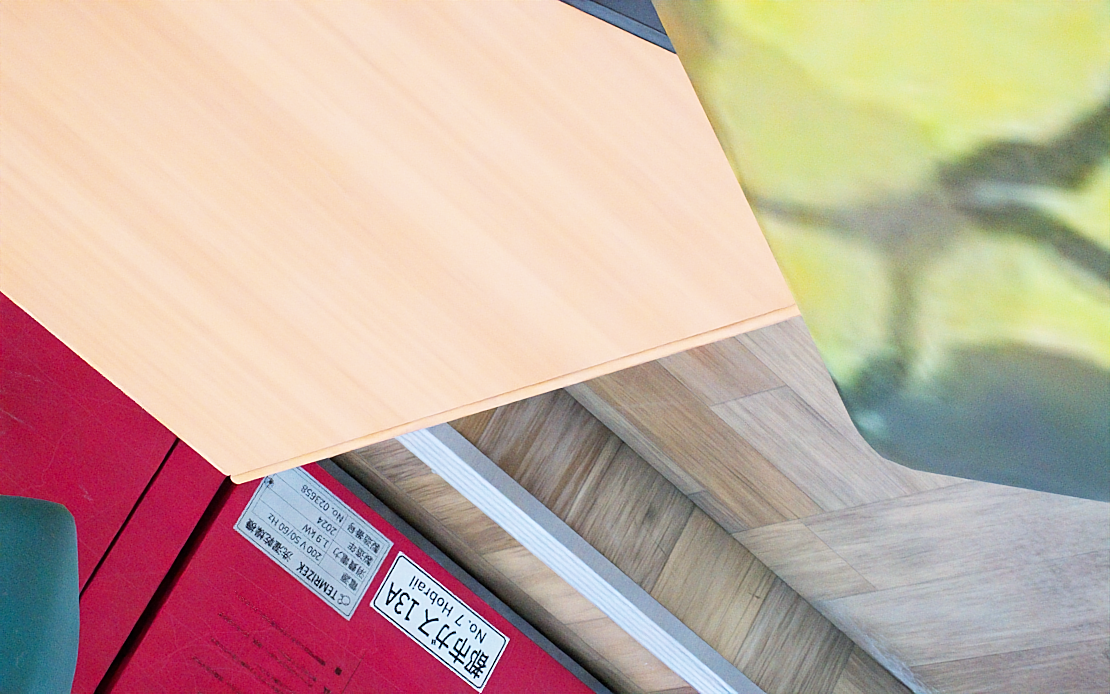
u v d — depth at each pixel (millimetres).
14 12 506
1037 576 2111
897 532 2152
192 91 500
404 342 538
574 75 446
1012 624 2184
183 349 582
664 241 471
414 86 468
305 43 472
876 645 2309
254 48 480
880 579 2220
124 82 508
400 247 511
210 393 592
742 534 2261
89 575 2080
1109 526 2013
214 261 546
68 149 537
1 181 559
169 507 2125
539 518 2170
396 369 548
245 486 2164
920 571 2182
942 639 2252
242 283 548
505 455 2165
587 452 2207
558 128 459
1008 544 2094
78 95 519
